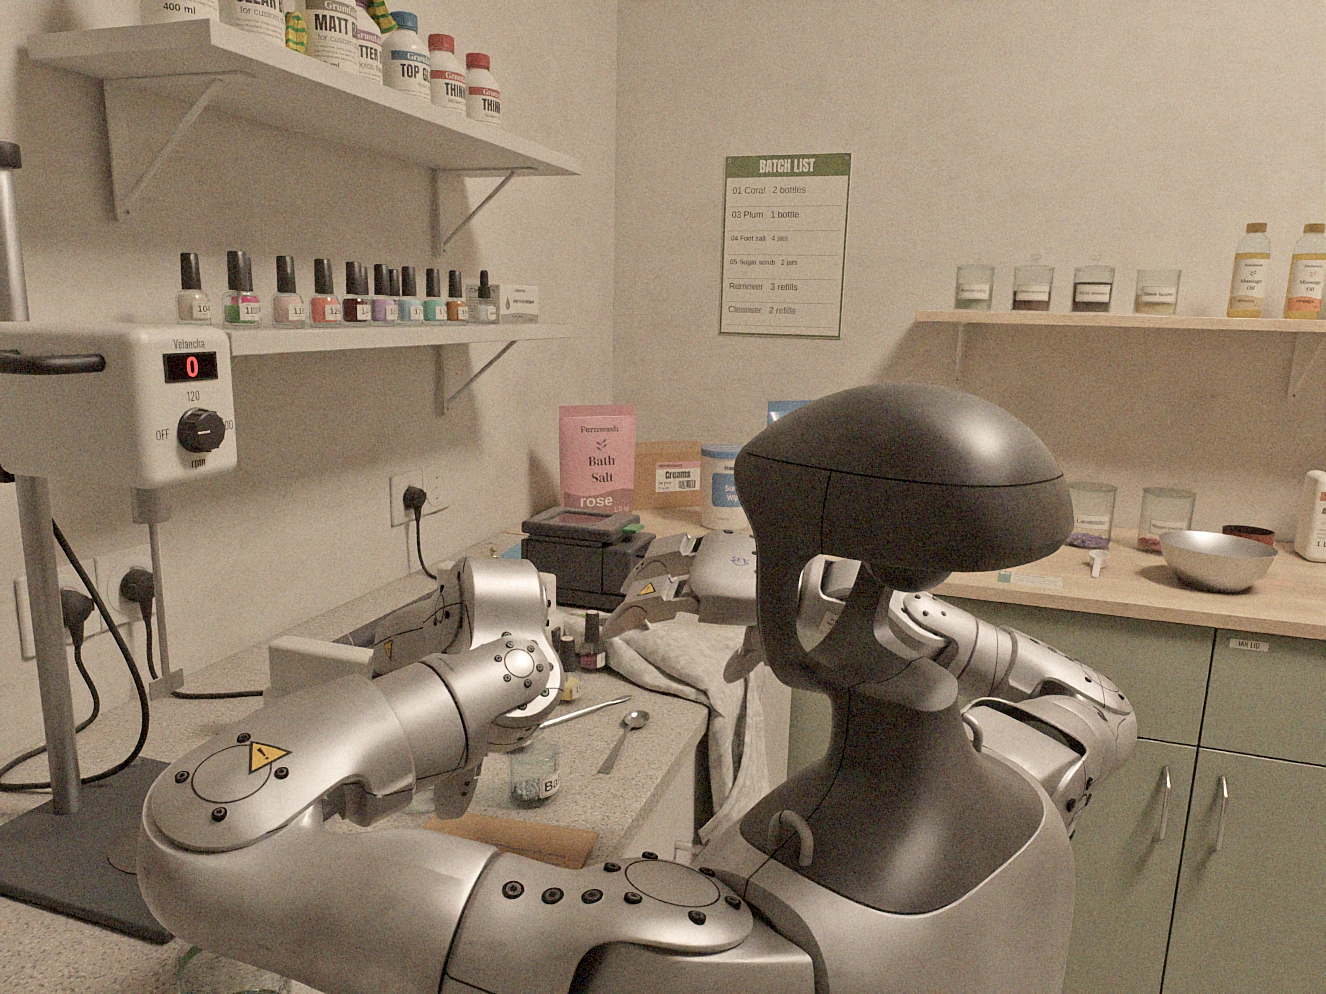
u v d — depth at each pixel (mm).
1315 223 1704
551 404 2033
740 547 704
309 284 1269
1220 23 1807
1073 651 1536
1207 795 1509
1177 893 1553
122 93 956
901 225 2066
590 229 2150
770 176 2137
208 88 907
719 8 2109
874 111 2041
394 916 331
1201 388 1932
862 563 469
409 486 1525
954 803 387
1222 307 1893
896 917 353
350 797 402
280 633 1251
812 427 382
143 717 815
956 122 1992
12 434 673
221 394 694
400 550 1532
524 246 1850
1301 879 1485
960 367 2065
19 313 707
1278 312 1862
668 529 1893
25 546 739
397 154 1369
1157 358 1948
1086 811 1577
